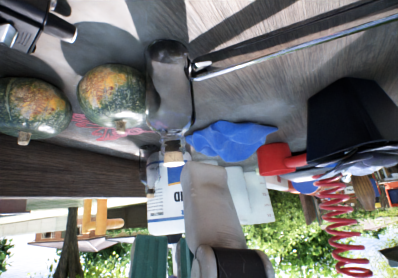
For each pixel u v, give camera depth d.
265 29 0.184
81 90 0.187
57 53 0.185
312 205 6.820
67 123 0.226
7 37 0.118
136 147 0.447
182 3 0.153
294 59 0.226
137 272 0.112
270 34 0.171
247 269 0.057
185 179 0.094
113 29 0.168
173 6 0.155
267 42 0.171
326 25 0.151
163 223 0.429
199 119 0.346
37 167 0.349
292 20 0.178
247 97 0.293
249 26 0.179
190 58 0.208
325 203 0.715
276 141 0.512
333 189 0.721
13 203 1.545
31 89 0.192
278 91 0.287
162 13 0.159
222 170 0.100
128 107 0.190
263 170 0.513
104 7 0.150
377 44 0.217
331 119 0.269
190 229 0.074
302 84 0.276
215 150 0.396
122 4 0.149
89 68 0.207
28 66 0.196
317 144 0.282
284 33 0.166
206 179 0.092
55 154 0.378
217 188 0.087
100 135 0.367
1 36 0.117
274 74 0.248
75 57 0.192
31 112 0.191
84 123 0.316
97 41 0.177
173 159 0.159
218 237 0.066
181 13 0.161
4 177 0.310
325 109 0.281
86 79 0.184
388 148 0.224
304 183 2.207
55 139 0.363
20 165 0.330
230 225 0.071
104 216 1.765
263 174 0.557
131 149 0.456
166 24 0.169
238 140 0.372
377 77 0.279
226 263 0.056
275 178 2.840
